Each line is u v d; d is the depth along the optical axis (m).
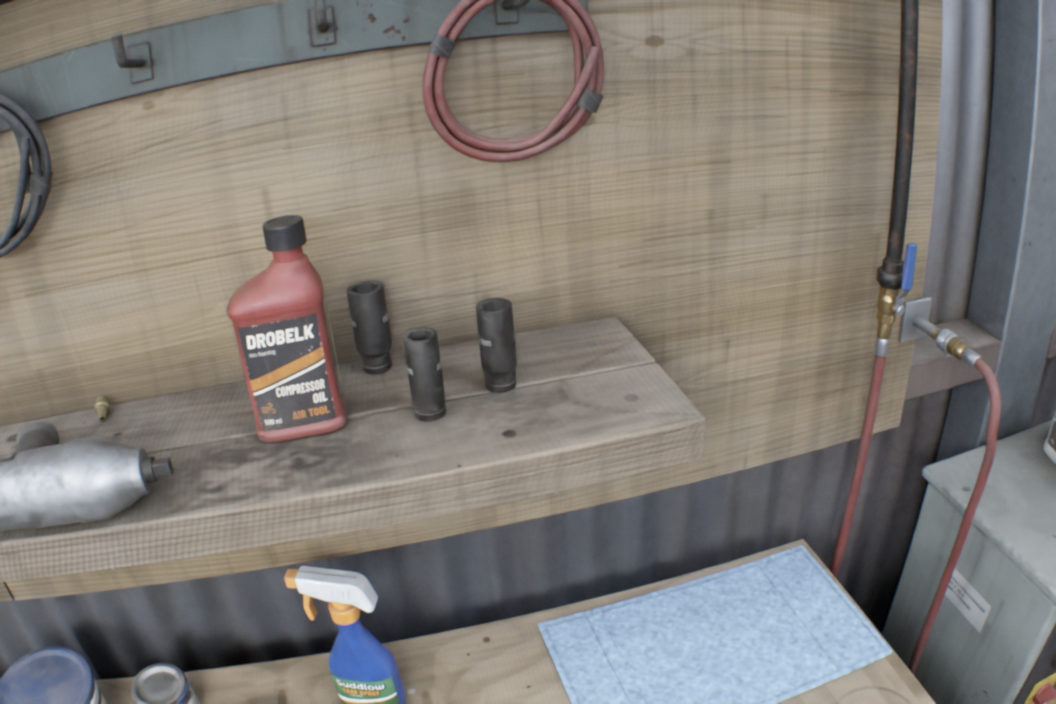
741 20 0.746
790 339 0.944
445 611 1.158
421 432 0.673
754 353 0.938
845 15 0.769
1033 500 1.010
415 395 0.677
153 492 0.607
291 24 0.636
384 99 0.698
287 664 0.953
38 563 0.558
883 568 1.453
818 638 0.928
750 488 1.228
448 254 0.784
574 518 1.151
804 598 0.997
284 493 0.602
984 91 1.000
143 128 0.644
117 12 0.588
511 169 0.761
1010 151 0.992
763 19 0.751
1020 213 1.001
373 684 0.842
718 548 1.254
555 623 1.003
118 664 1.072
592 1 0.703
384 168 0.728
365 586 0.796
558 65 0.725
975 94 1.007
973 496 0.897
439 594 1.142
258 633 1.088
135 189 0.667
